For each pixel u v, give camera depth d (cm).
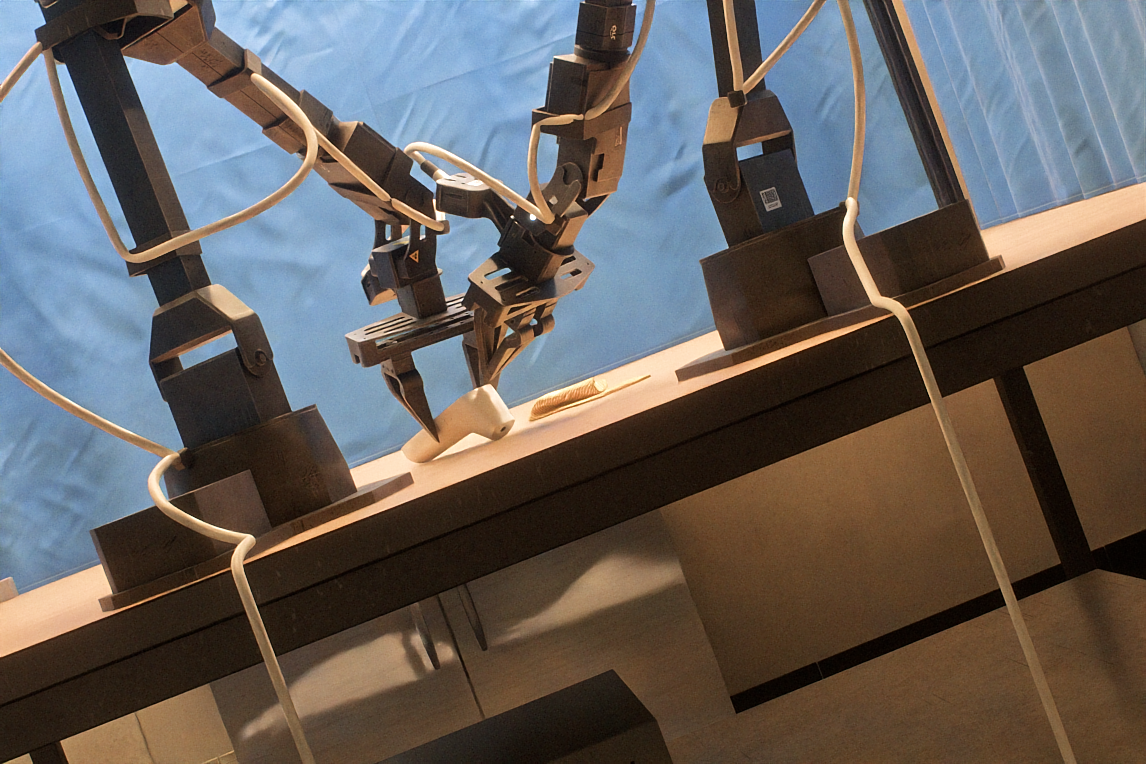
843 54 255.9
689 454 121.1
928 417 318.7
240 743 261.8
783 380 120.8
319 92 249.0
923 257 124.3
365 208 158.9
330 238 249.1
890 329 121.6
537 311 157.6
